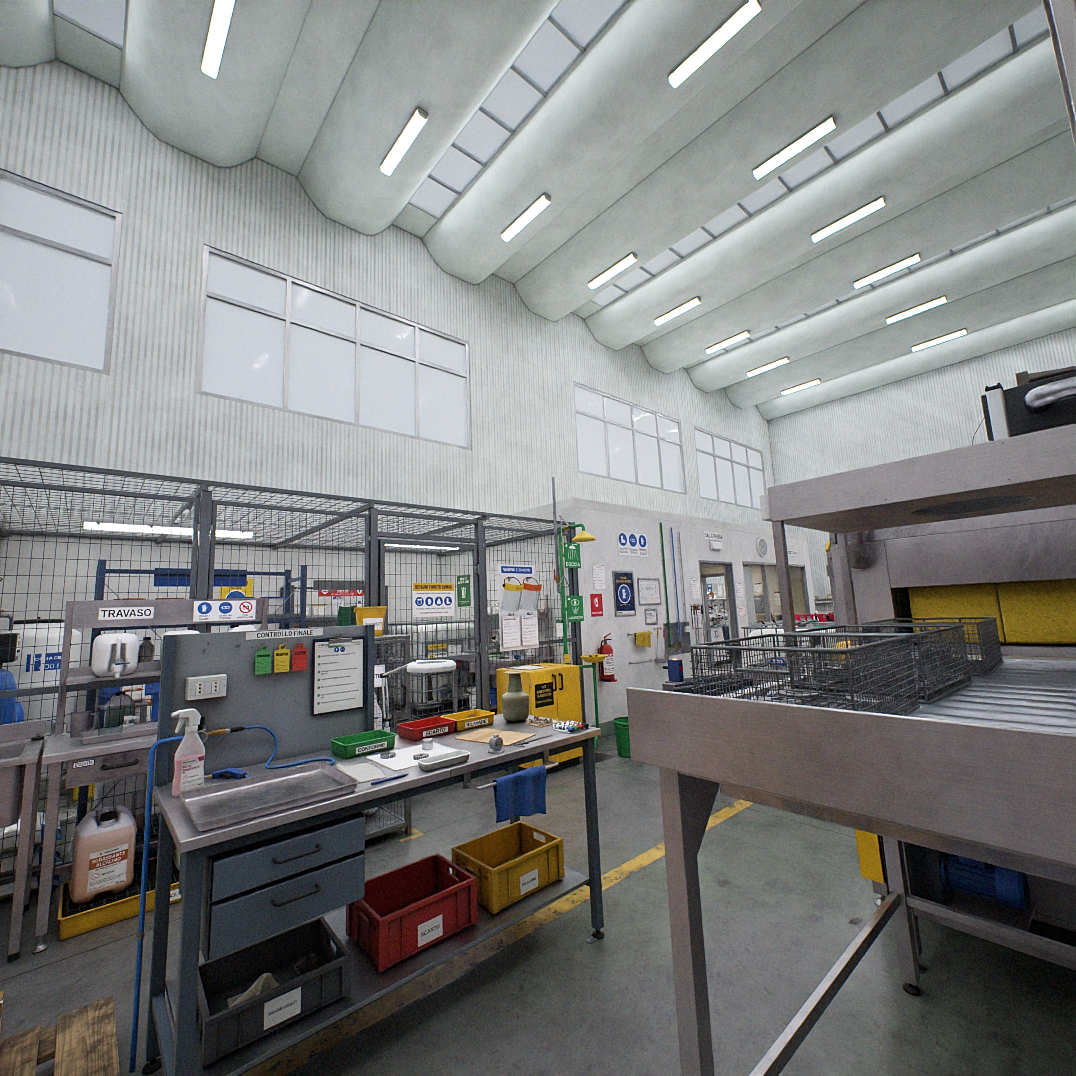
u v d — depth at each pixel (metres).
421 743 2.237
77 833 2.585
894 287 10.428
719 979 1.972
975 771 0.670
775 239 8.531
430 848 3.182
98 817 2.737
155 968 1.706
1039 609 2.108
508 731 2.376
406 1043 1.737
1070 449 1.225
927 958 2.039
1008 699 1.119
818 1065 1.591
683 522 7.380
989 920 1.738
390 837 3.365
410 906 1.823
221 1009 1.580
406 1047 1.720
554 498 5.665
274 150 6.968
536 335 10.251
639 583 6.516
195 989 1.326
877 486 1.522
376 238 8.131
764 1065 1.219
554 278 9.456
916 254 8.960
